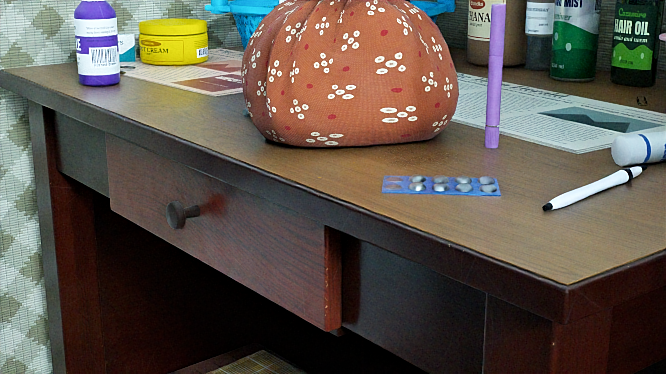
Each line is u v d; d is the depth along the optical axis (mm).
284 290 764
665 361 1153
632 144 726
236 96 1022
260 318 1499
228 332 1465
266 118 778
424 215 618
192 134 845
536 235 579
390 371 1698
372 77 772
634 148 726
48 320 1291
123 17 1326
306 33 750
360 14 766
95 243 1250
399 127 789
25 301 1332
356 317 720
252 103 796
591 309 516
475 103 970
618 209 631
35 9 1246
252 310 1485
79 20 1056
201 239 866
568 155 772
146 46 1217
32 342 1354
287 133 771
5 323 1321
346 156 768
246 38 1289
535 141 814
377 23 766
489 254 547
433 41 787
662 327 672
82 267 1246
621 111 930
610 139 814
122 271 1322
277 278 769
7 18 1226
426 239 583
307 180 699
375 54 768
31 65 1260
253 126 877
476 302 609
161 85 1087
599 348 579
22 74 1159
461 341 627
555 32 1108
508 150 788
